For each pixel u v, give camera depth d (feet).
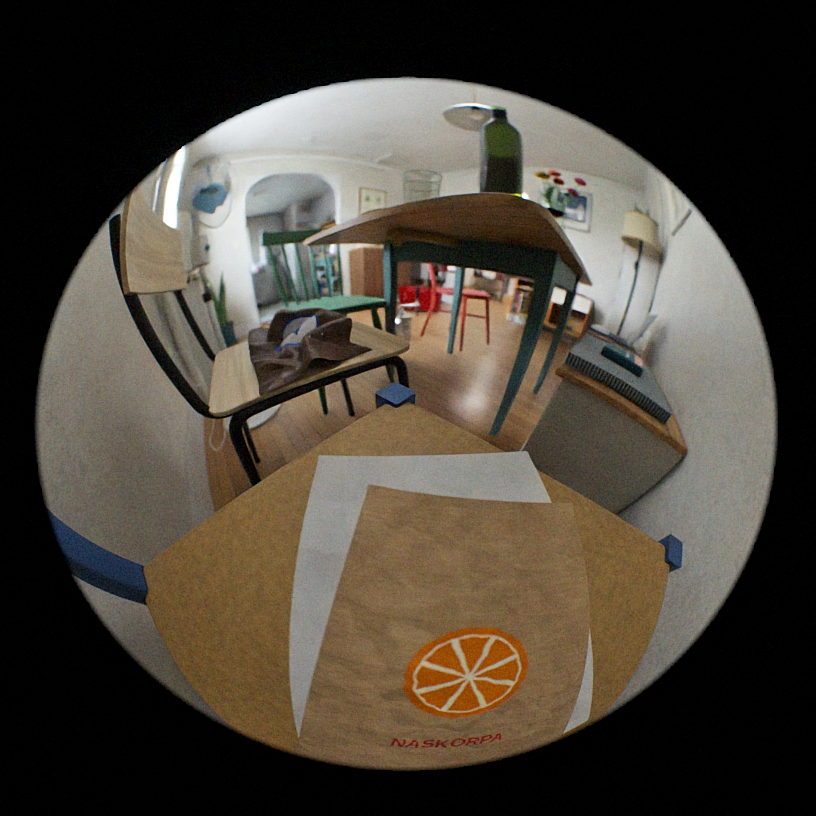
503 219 0.725
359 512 0.478
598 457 1.288
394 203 6.509
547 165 2.402
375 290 8.168
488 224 0.895
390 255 2.378
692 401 0.721
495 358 4.818
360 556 0.391
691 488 0.484
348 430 0.695
